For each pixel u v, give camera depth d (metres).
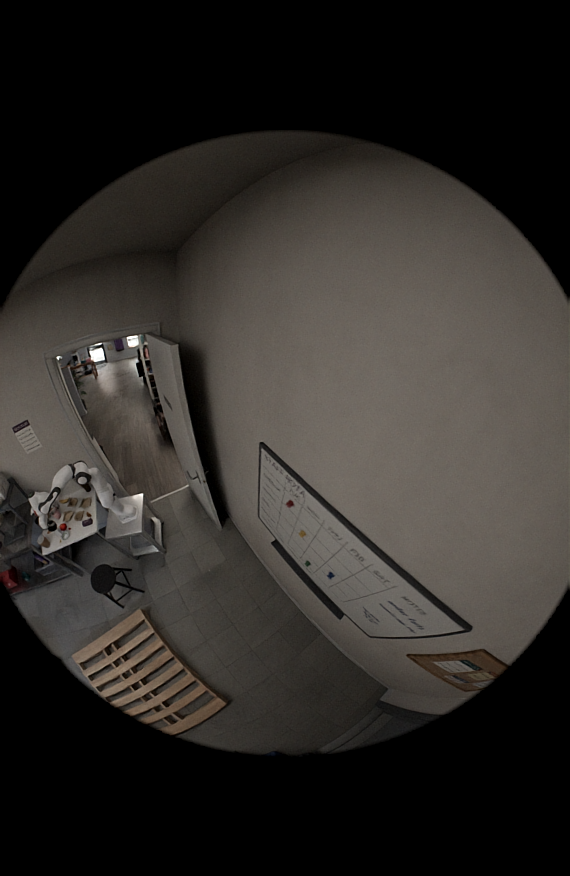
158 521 1.818
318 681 0.895
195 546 1.820
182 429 1.151
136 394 4.410
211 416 1.259
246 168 0.178
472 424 0.218
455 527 0.276
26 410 0.648
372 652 0.715
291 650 1.140
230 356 0.739
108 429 3.097
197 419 1.693
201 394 1.290
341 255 0.260
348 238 0.231
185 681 0.686
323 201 0.207
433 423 0.269
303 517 0.698
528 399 0.136
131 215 0.272
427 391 0.260
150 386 3.757
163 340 0.842
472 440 0.224
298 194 0.224
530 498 0.152
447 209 0.085
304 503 0.654
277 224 0.310
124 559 1.476
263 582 1.645
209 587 1.511
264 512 1.038
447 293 0.173
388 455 0.359
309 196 0.214
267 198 0.275
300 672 0.970
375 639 0.637
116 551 1.509
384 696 0.660
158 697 0.451
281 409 0.592
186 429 1.052
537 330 0.091
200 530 1.982
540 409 0.123
